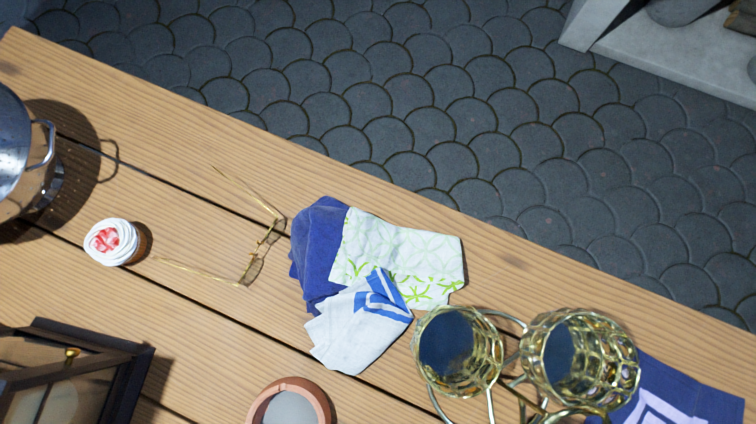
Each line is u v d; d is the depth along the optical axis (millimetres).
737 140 1354
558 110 1385
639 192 1316
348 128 1377
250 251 527
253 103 1402
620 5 1199
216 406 485
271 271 521
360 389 488
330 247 475
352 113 1390
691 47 1378
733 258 1265
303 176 550
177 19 1482
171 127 568
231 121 570
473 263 521
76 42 1465
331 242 476
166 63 1441
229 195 545
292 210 539
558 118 1378
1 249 531
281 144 561
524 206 1309
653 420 473
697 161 1338
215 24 1476
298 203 542
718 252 1271
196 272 488
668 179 1325
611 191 1318
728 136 1357
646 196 1313
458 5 1484
